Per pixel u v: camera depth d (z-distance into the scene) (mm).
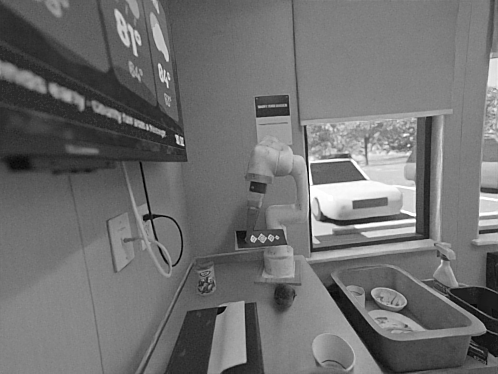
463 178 1101
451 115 1056
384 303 1001
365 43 968
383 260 1119
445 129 1062
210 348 401
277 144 649
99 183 404
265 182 558
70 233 329
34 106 189
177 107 645
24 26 190
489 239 1140
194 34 919
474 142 1082
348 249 1140
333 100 984
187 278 888
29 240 270
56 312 299
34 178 283
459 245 1144
